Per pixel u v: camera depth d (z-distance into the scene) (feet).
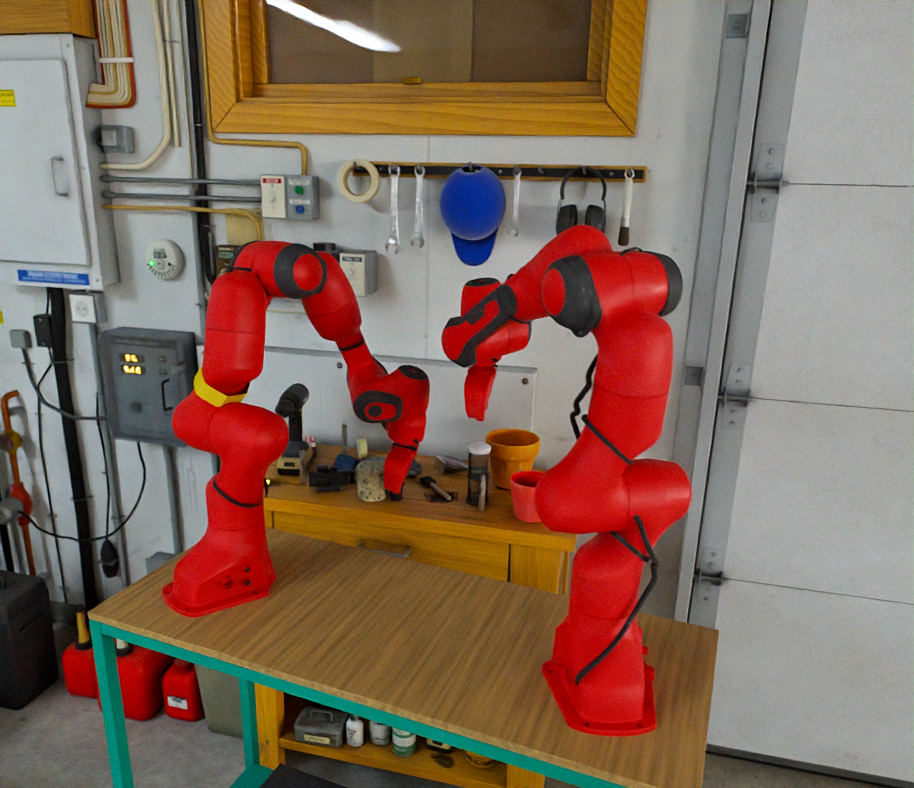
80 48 6.893
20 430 8.645
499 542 5.722
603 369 3.499
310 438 7.147
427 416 6.986
